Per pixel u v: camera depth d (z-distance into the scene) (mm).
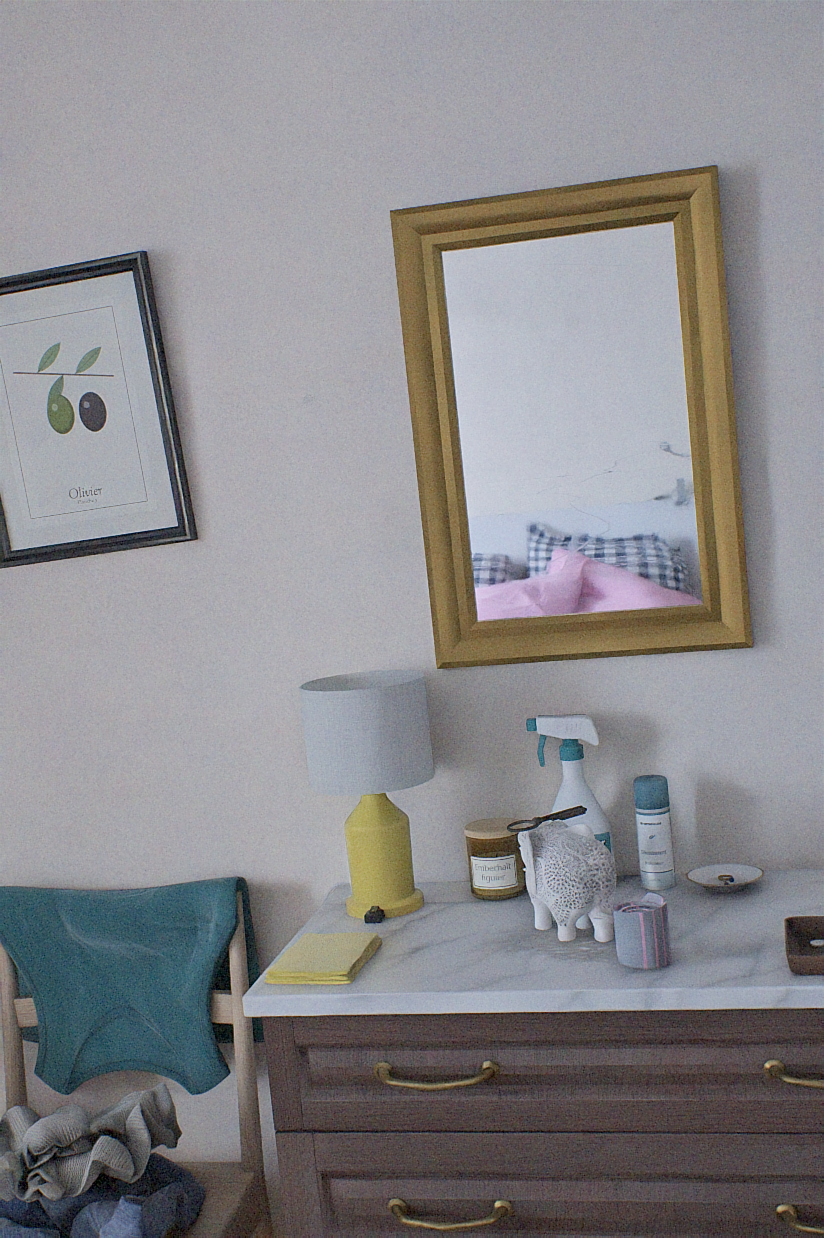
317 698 1996
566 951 1831
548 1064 1737
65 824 2315
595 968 1763
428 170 2076
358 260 2112
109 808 2296
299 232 2124
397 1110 1782
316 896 2243
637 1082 1722
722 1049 1697
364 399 2134
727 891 1999
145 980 2242
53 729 2300
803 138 1969
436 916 2021
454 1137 1771
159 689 2255
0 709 2314
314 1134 1808
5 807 2333
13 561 2259
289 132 2110
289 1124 1813
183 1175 2079
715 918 1900
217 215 2146
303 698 2026
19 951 2264
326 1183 1820
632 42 1999
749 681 2069
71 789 2306
